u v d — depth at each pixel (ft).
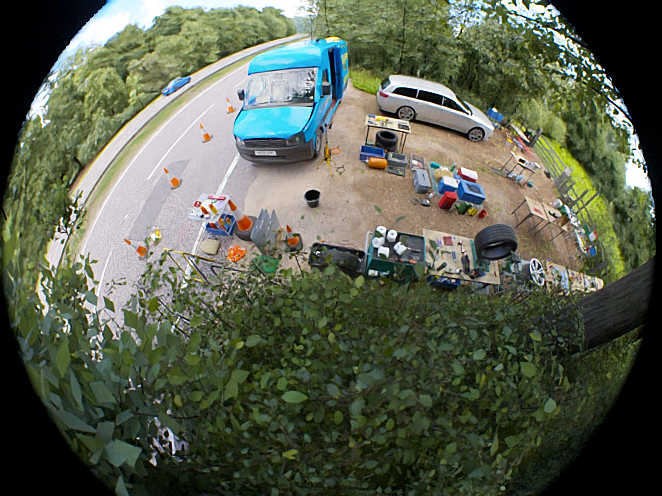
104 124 25.518
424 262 7.306
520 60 2.605
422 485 3.286
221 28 62.057
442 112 15.502
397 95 15.743
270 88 13.883
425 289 2.220
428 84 14.764
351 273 9.759
